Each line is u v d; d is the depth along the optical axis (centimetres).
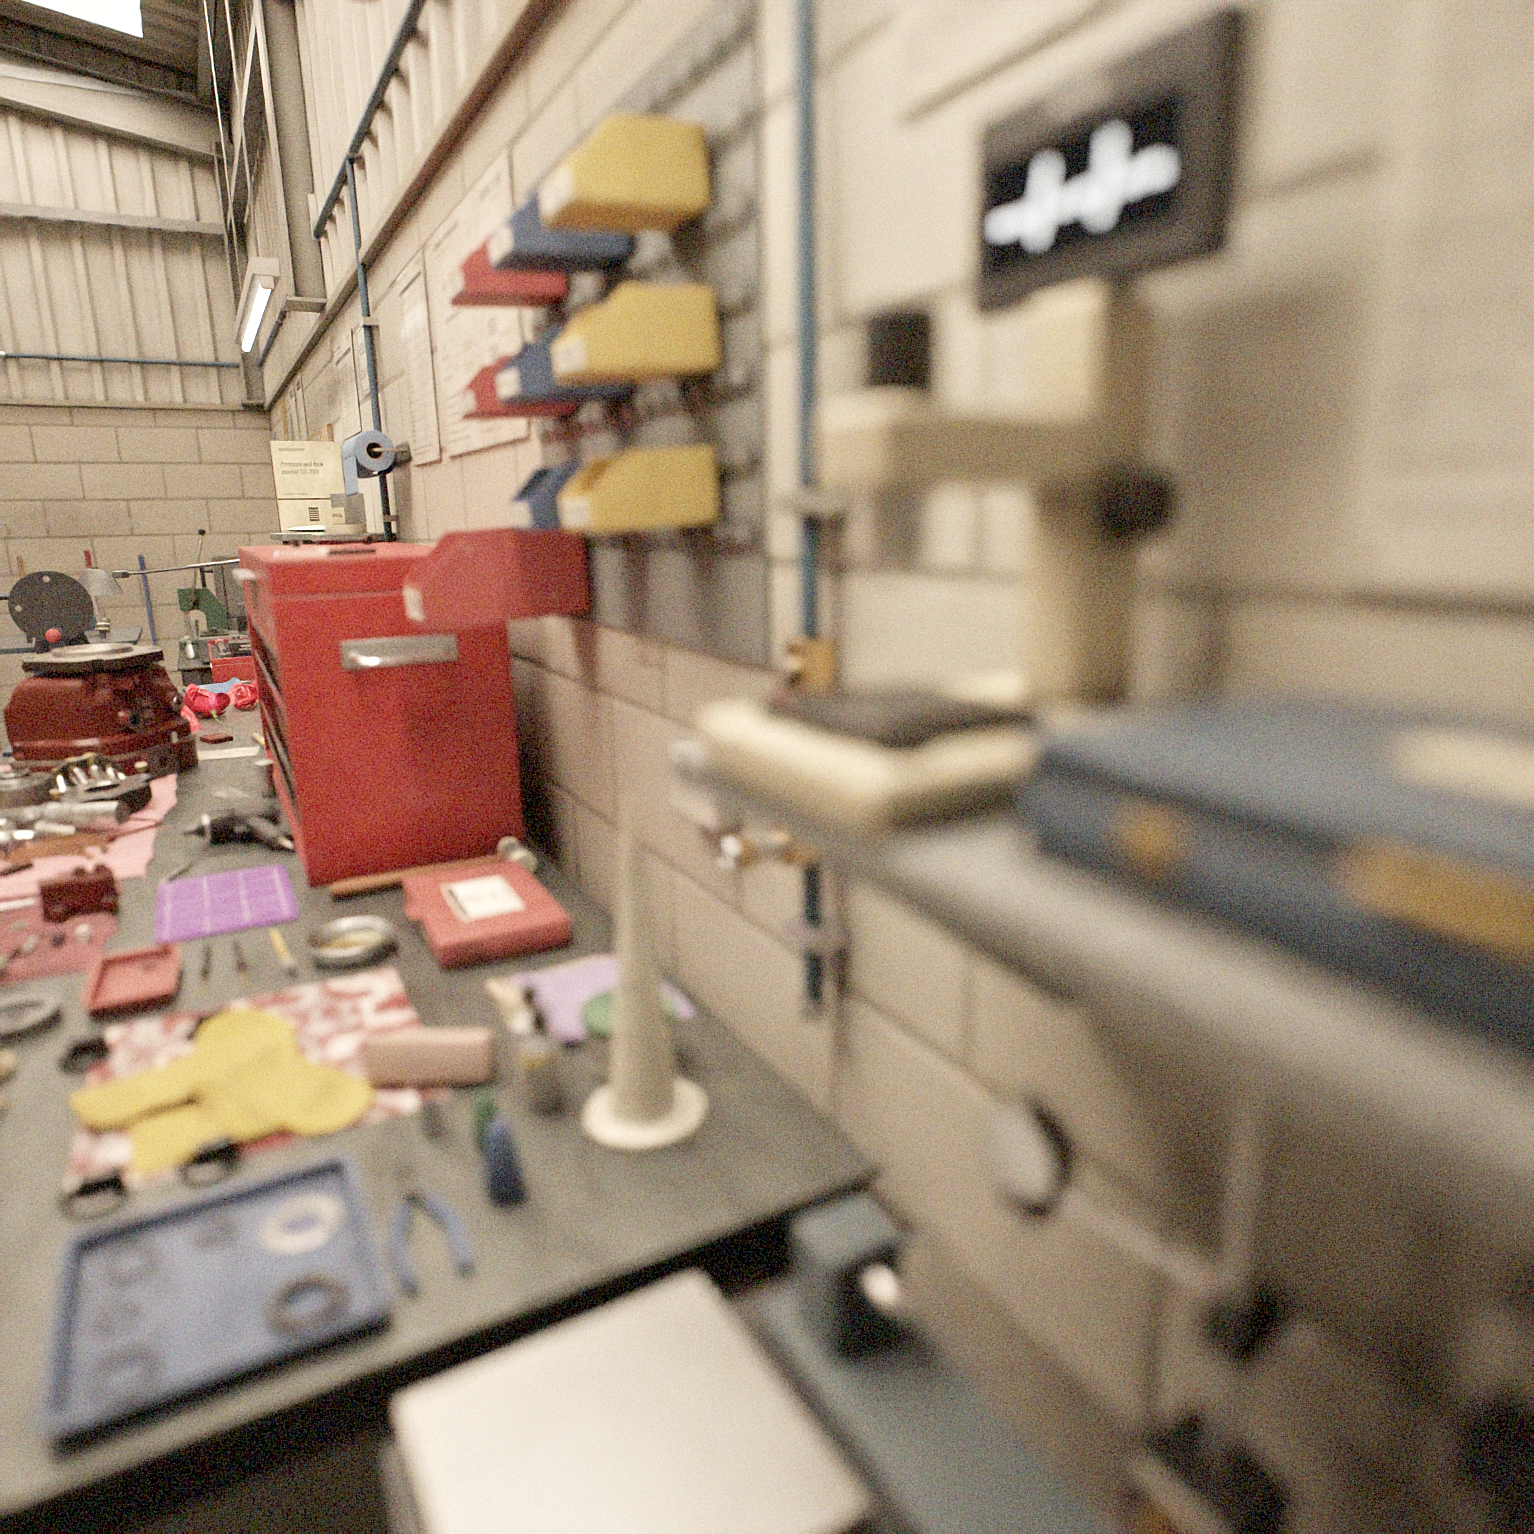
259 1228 81.3
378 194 242.6
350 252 278.6
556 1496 54.6
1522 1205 22.9
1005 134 56.7
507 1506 54.1
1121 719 41.7
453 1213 81.5
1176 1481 50.5
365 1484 79.9
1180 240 47.9
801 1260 66.8
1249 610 55.6
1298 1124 56.9
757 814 53.8
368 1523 80.6
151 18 501.9
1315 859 29.9
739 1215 82.2
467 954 127.9
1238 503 55.3
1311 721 40.6
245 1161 90.4
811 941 95.5
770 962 112.4
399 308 238.2
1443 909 25.9
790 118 88.2
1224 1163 61.7
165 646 603.2
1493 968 25.8
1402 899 26.8
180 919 145.5
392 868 163.0
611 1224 81.4
